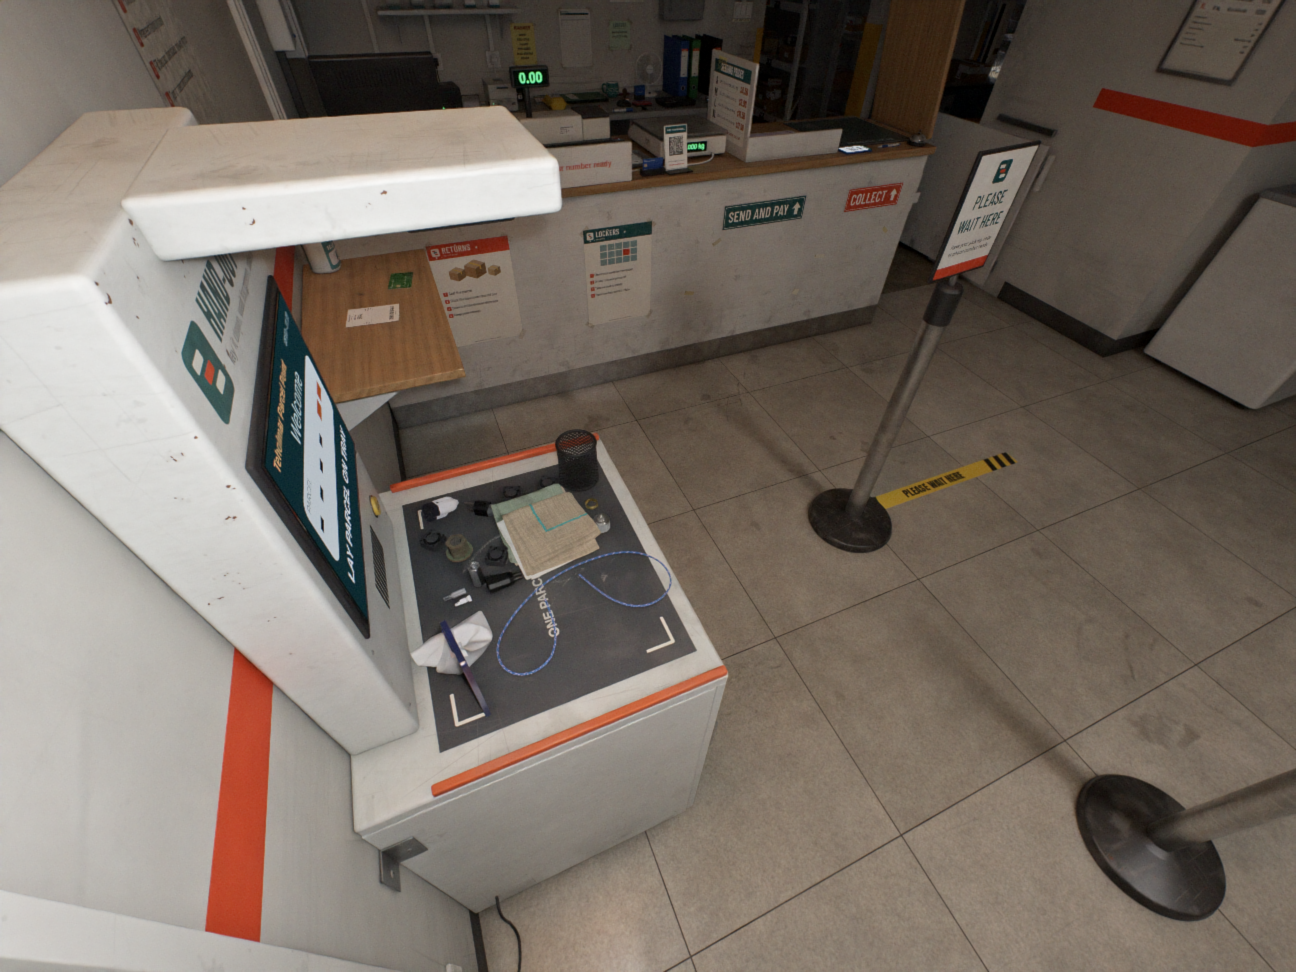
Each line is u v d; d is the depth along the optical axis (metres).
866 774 1.500
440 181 0.434
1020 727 1.599
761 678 1.684
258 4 1.918
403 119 0.528
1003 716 1.621
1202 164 2.447
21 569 0.330
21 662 0.312
